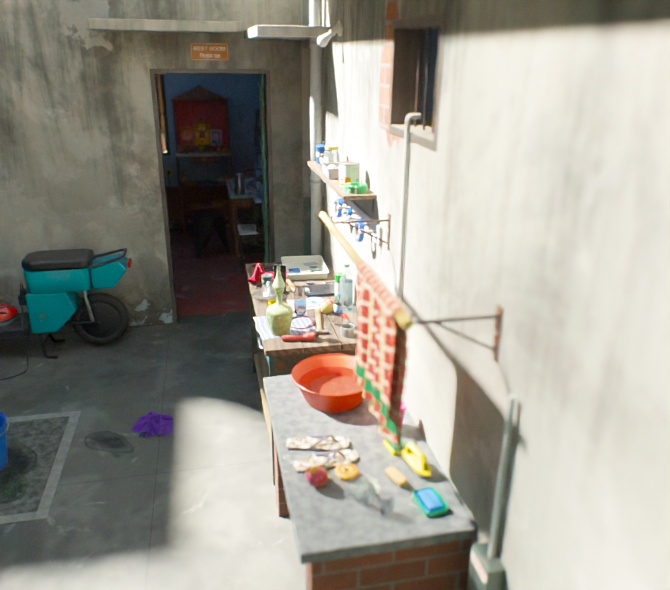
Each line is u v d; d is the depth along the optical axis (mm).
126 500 3229
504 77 1674
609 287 1292
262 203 5884
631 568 1283
